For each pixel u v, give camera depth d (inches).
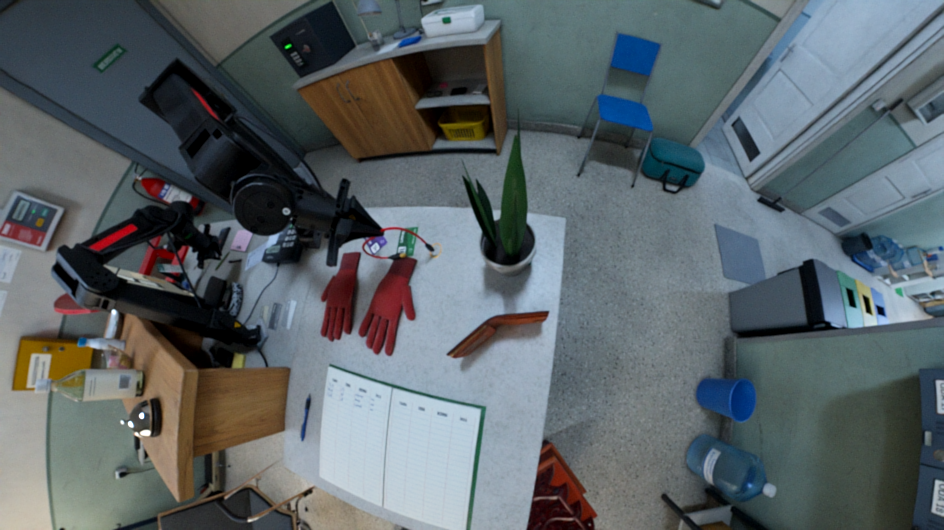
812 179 38.80
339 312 16.12
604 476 37.98
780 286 30.64
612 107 39.23
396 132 47.81
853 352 14.74
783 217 53.12
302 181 11.61
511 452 14.16
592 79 40.37
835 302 21.07
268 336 16.20
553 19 27.95
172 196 21.59
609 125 52.95
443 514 12.52
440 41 25.85
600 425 40.69
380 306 16.10
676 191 52.91
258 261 18.61
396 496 12.78
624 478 37.62
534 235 13.73
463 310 16.61
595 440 39.98
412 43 26.21
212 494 28.06
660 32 25.25
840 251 50.11
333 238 10.08
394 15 25.95
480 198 10.00
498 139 52.25
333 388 14.77
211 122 3.37
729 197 54.23
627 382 42.56
